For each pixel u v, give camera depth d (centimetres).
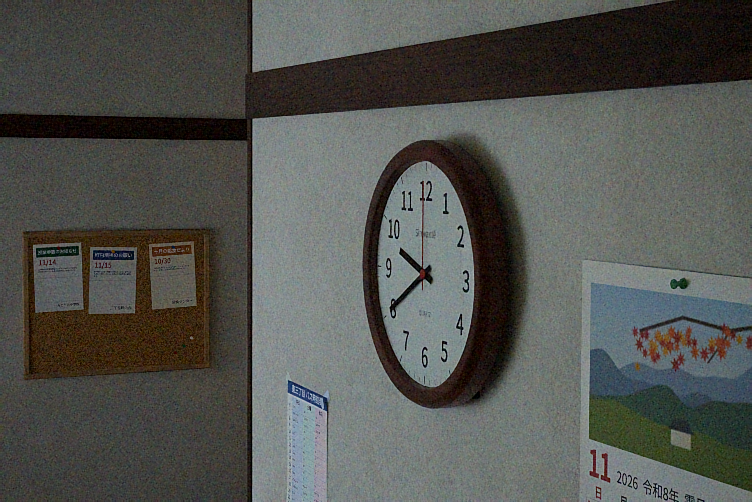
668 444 111.7
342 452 175.7
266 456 202.3
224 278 428.4
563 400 126.9
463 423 145.1
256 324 205.1
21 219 399.2
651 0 113.0
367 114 166.1
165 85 415.9
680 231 110.2
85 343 408.8
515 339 134.7
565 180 125.7
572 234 124.8
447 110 146.8
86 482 413.0
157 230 415.9
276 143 195.4
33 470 405.5
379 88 159.9
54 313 404.0
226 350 430.3
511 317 135.3
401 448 159.4
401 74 154.4
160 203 417.6
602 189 120.2
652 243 113.7
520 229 133.3
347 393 173.7
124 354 414.3
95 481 414.2
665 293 111.6
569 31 122.4
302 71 182.3
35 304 401.2
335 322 176.8
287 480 194.2
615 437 118.7
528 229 131.9
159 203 417.5
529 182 131.6
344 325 174.1
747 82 102.3
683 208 109.7
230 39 424.2
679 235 110.3
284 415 195.0
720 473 105.7
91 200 408.0
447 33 146.4
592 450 122.0
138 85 412.1
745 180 102.8
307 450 186.6
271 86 193.4
